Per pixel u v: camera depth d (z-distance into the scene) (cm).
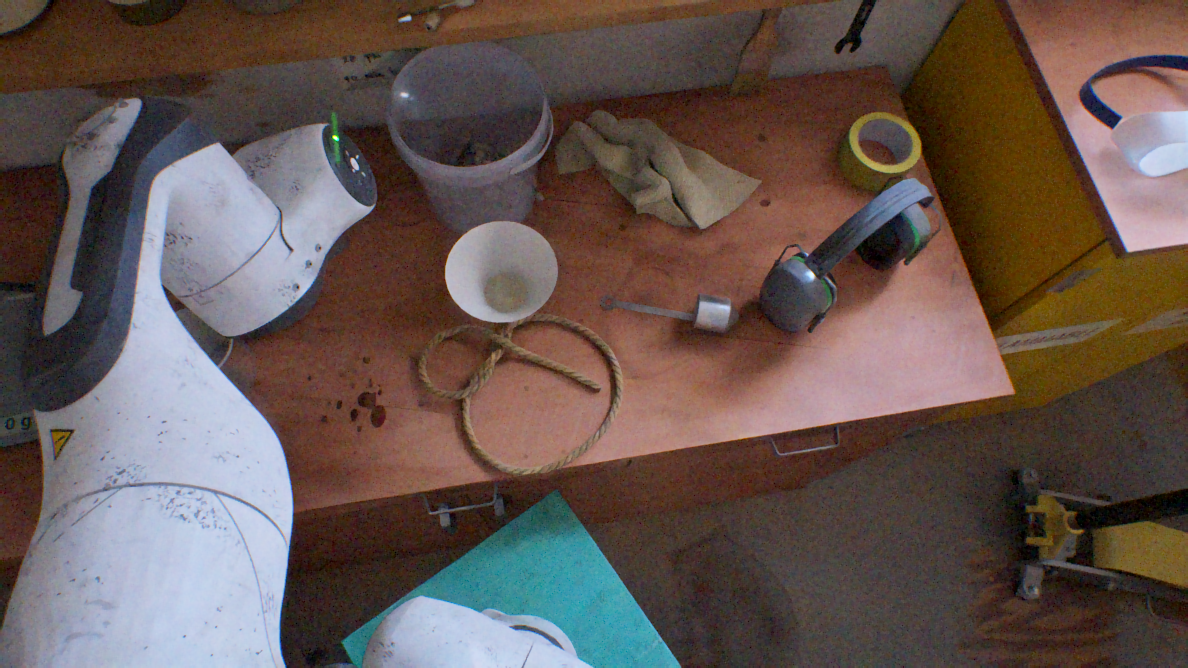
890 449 186.7
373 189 59.8
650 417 95.1
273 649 32.6
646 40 104.0
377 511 107.3
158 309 38.2
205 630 29.4
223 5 70.2
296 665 165.1
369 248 102.7
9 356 93.7
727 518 179.4
